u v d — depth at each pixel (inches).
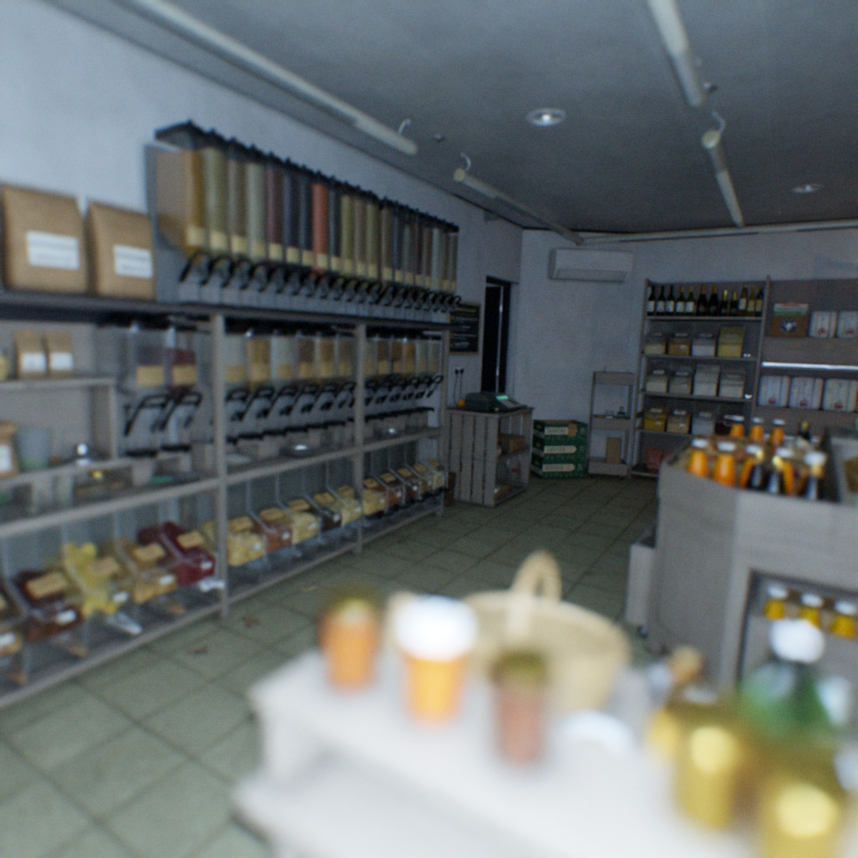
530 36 88.05
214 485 101.52
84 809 63.71
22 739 74.19
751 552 79.83
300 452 120.69
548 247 234.89
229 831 61.51
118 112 93.04
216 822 62.59
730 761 20.23
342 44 92.34
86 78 88.44
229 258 98.91
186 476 96.99
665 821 21.70
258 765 71.07
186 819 62.85
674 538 94.03
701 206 189.32
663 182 163.33
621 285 238.98
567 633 42.12
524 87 105.66
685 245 227.24
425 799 29.26
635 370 242.31
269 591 119.38
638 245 236.58
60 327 88.03
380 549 145.25
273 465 113.44
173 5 82.90
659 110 113.90
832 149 132.43
